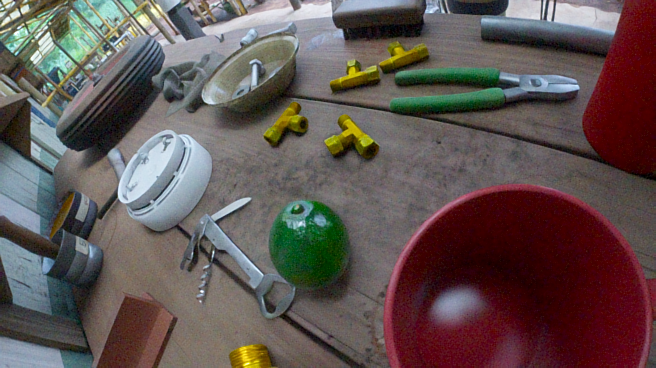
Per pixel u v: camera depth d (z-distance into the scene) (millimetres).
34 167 598
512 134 195
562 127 179
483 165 190
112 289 262
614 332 56
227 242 225
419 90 253
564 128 178
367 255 186
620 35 102
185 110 421
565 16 1395
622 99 116
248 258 213
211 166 301
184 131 380
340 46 348
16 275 228
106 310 248
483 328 132
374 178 218
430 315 147
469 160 196
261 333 180
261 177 264
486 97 204
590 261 73
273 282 194
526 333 122
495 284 142
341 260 153
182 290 225
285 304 181
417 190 199
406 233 185
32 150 703
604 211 138
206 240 244
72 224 321
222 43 546
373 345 153
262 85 286
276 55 375
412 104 230
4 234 188
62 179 578
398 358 67
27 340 166
